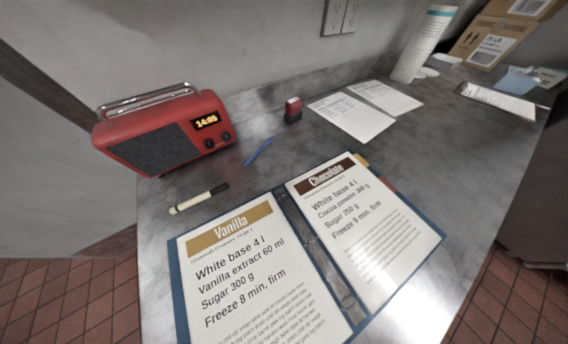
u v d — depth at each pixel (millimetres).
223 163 381
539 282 872
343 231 267
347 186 325
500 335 735
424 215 293
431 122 496
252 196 325
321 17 410
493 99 602
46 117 364
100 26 220
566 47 750
